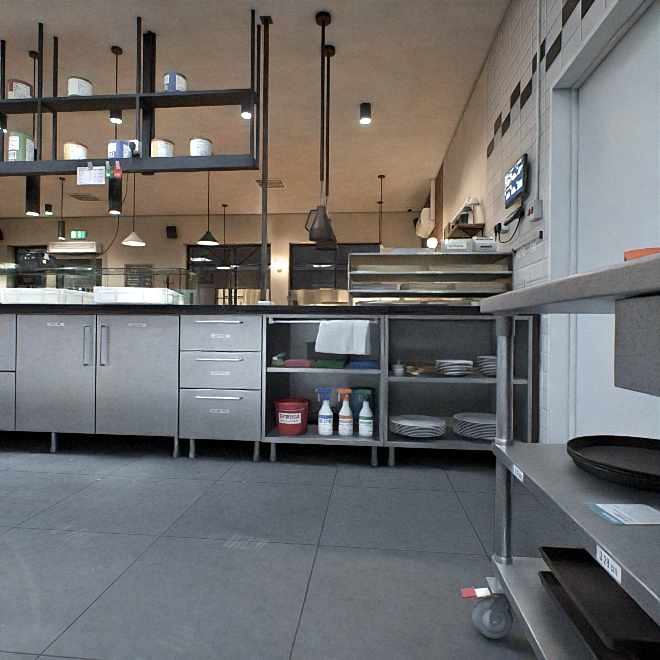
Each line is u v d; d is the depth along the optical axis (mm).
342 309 2432
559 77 2115
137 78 3107
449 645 1091
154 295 2482
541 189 2365
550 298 716
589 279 588
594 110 2017
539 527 1746
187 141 5205
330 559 1490
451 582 1362
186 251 8844
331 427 2558
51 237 8933
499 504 1109
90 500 1970
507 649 1079
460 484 2218
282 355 2701
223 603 1248
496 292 2797
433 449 2854
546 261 2287
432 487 2173
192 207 8103
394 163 5836
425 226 6491
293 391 3229
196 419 2542
